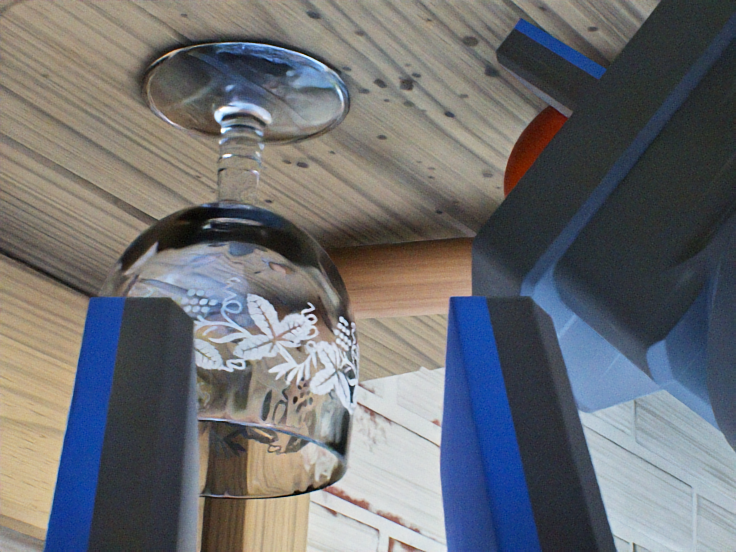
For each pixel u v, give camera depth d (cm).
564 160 40.2
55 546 12.7
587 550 12.8
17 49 67.4
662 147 38.7
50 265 86.2
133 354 15.1
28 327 85.0
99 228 82.0
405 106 70.1
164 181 77.2
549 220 39.6
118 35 66.2
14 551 90.2
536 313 16.0
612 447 145.0
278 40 65.9
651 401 152.3
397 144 73.0
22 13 65.0
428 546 121.3
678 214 37.4
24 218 81.4
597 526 13.1
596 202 39.1
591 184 39.2
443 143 72.8
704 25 39.1
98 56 67.7
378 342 94.0
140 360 15.0
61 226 82.0
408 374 122.9
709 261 36.0
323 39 65.8
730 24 38.7
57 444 85.2
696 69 38.8
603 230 38.7
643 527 146.9
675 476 154.1
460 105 69.9
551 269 39.3
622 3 62.2
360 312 80.4
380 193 77.4
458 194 77.0
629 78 40.0
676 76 39.0
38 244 84.0
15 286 84.8
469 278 77.3
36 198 79.4
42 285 86.3
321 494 112.6
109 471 13.5
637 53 40.2
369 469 116.7
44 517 83.6
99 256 84.9
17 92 70.4
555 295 39.6
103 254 84.7
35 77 69.3
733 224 35.5
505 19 64.0
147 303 15.9
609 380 41.5
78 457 13.7
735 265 33.6
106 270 86.4
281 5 63.7
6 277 84.4
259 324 60.9
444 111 70.4
